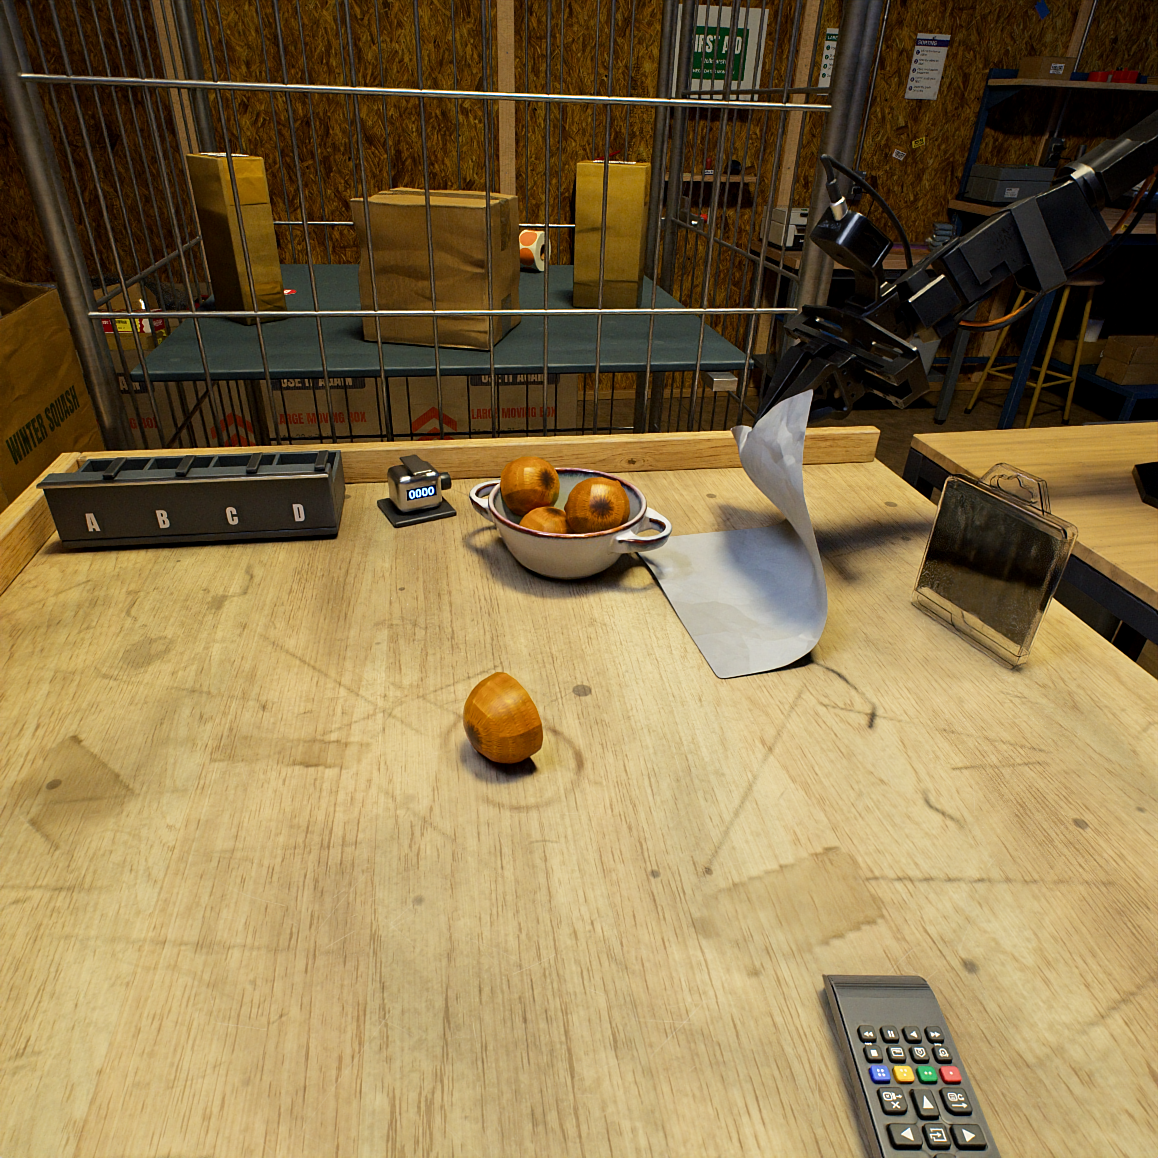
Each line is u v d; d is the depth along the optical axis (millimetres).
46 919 393
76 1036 345
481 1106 326
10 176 2953
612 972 378
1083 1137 323
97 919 394
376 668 574
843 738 525
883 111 3361
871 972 383
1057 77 3163
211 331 988
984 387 4104
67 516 682
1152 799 487
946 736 530
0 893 405
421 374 891
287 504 711
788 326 699
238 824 448
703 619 640
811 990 374
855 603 671
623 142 3250
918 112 3388
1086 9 3278
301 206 763
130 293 2566
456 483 854
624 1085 335
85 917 395
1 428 1598
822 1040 354
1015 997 374
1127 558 683
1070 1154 318
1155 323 4118
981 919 410
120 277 767
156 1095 326
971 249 627
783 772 497
